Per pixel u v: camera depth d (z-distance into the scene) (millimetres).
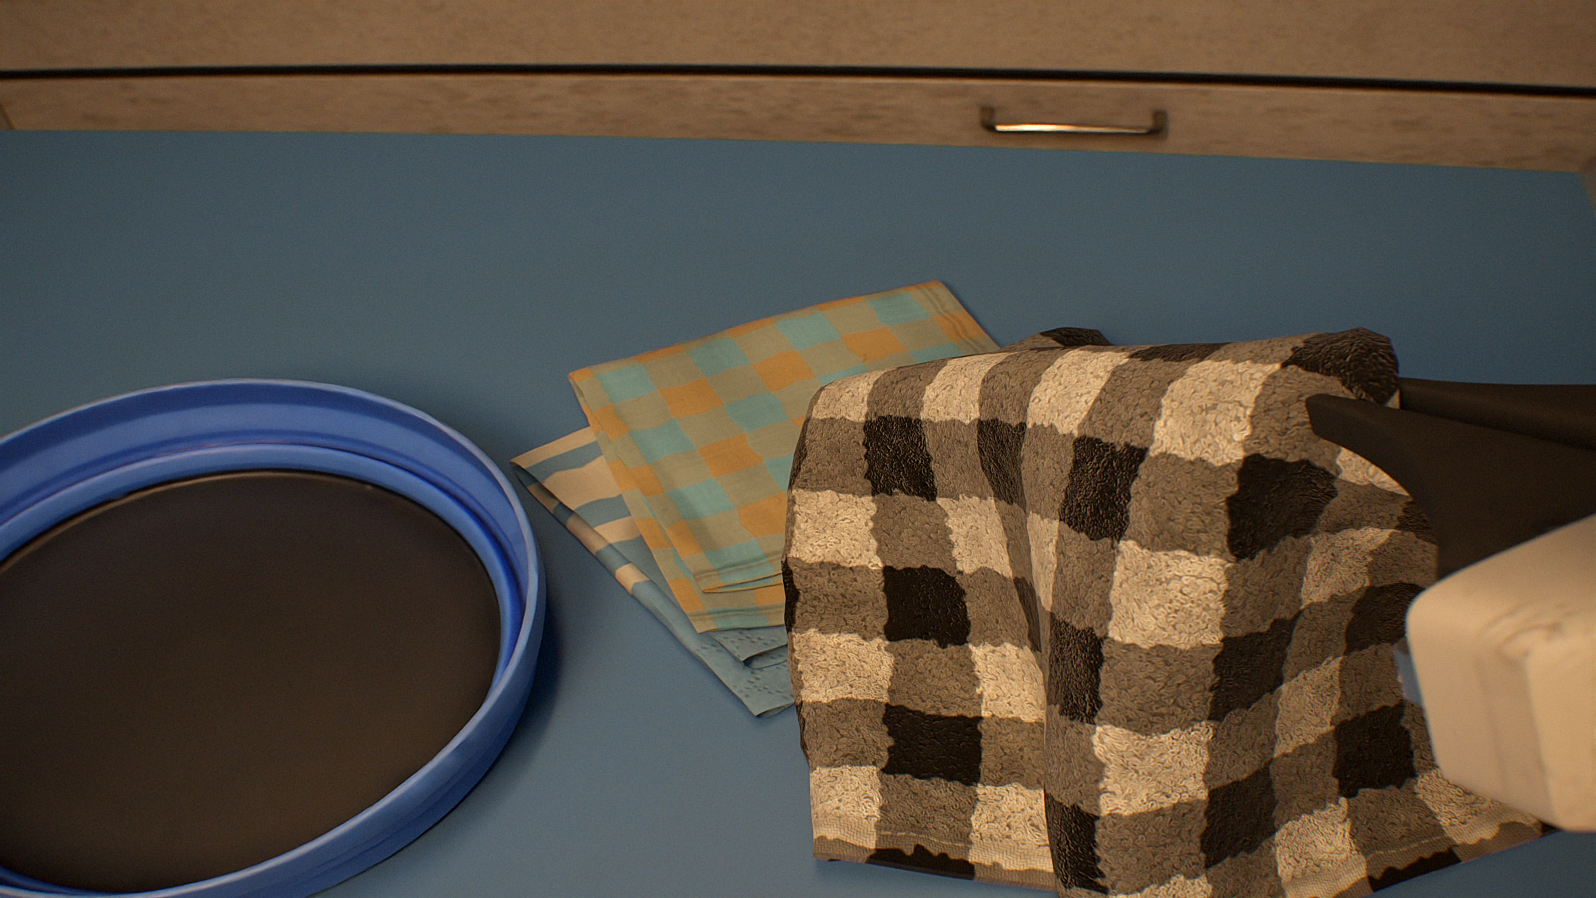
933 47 1053
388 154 608
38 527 480
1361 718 383
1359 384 302
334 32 1091
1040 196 567
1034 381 376
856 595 433
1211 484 323
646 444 485
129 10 1091
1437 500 243
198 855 404
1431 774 391
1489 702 191
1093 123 1087
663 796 413
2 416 524
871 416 428
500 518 459
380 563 467
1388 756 388
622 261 557
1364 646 373
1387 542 349
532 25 1071
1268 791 367
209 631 450
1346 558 348
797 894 392
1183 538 327
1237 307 523
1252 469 318
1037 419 369
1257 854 368
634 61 1087
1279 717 361
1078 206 562
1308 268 534
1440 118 1049
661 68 1088
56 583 468
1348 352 306
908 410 417
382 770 419
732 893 393
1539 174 561
